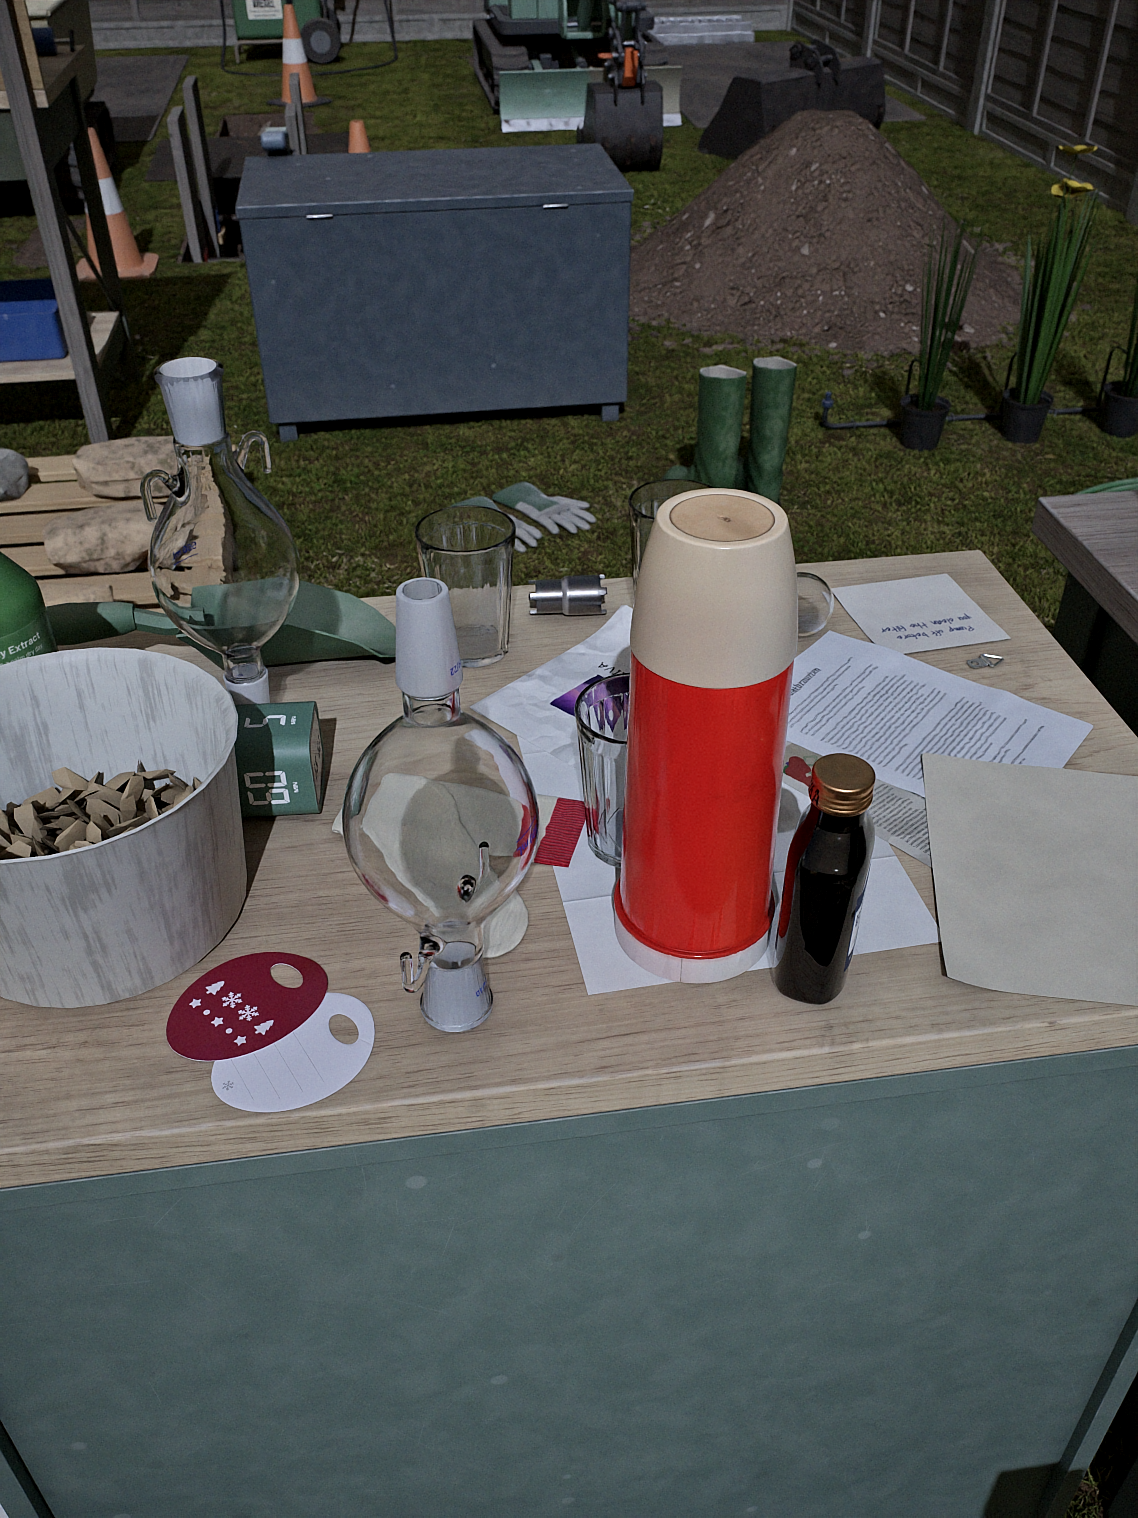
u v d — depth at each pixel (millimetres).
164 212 5246
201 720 766
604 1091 674
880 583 1067
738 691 606
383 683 956
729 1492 1015
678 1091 683
